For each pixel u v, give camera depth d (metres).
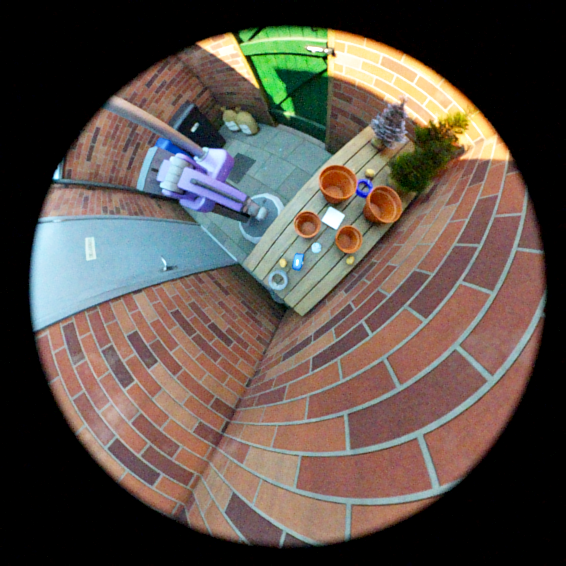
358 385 0.182
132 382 0.198
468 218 0.099
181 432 0.205
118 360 0.196
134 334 0.324
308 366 0.369
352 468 0.055
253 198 1.139
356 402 0.155
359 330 0.306
